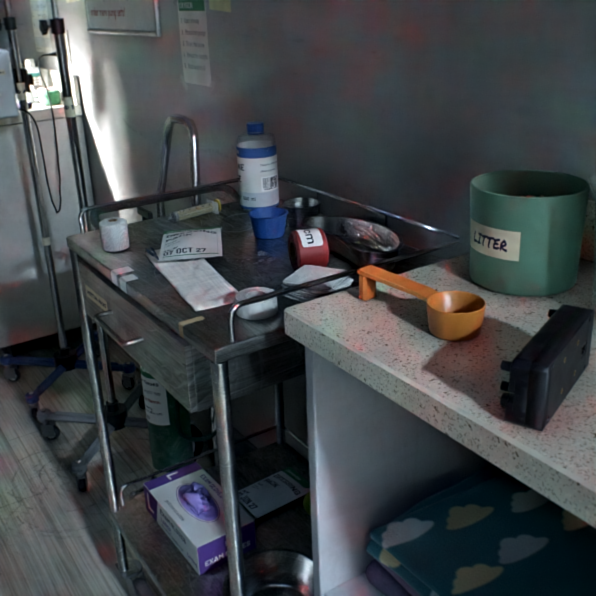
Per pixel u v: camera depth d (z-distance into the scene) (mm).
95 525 1932
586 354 702
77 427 2375
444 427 677
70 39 2572
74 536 1896
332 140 1429
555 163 1013
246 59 1626
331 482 977
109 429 2184
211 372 936
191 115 1917
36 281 2709
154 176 2220
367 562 1065
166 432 1831
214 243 1233
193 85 1868
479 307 798
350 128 1374
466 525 968
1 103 2181
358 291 916
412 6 1170
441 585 874
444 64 1141
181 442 1856
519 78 1030
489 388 686
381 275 859
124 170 2423
